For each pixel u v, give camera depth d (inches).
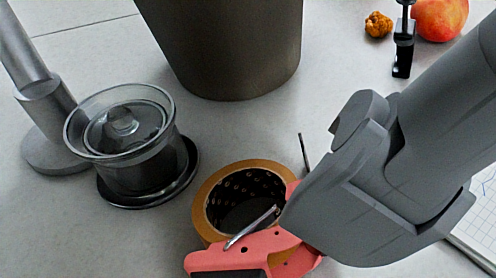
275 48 22.47
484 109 8.94
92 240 18.66
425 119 9.72
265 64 22.80
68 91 20.10
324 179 10.71
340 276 18.13
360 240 11.93
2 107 23.07
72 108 20.29
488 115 8.96
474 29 9.40
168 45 21.67
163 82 24.73
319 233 12.14
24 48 18.95
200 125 22.88
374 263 12.50
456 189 10.81
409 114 10.05
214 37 20.55
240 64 22.06
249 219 19.59
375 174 10.57
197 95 23.99
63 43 26.43
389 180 10.58
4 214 19.24
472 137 9.34
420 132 9.84
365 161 10.38
